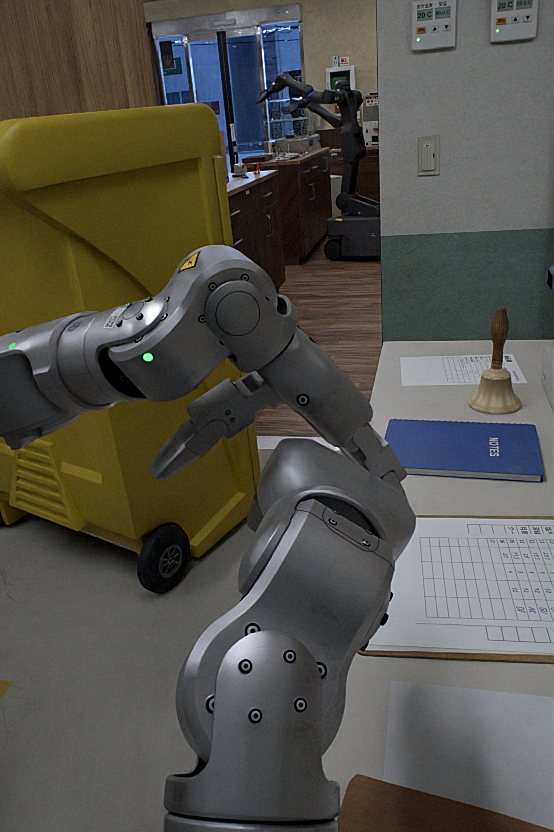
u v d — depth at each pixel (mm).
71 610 1935
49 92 2308
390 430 984
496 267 2271
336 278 5486
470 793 471
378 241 5870
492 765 490
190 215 1801
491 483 848
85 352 400
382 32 2050
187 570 2063
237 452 2169
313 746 214
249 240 4174
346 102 5651
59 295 1645
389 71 2091
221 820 206
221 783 205
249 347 390
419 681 567
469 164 2154
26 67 2288
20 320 1781
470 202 2202
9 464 2097
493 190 2172
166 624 1848
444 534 749
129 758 1464
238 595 1935
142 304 384
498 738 510
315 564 238
